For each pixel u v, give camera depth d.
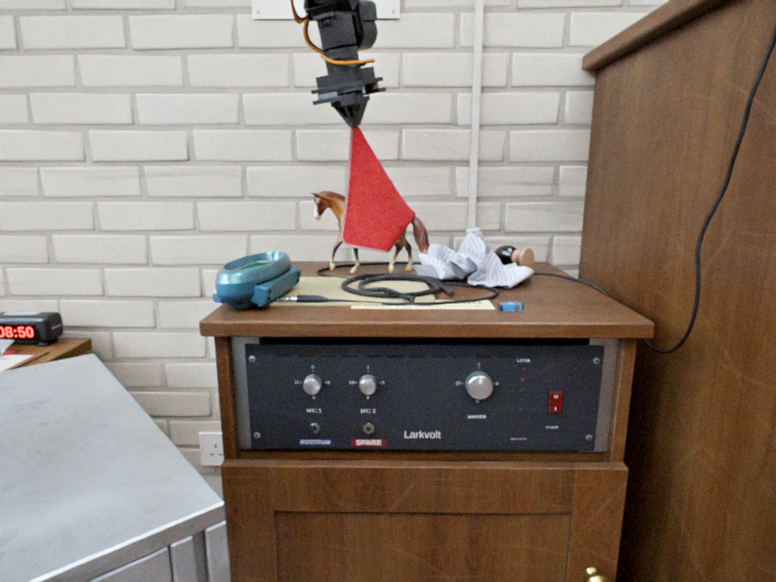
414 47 1.052
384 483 0.703
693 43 0.706
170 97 1.081
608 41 0.915
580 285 0.867
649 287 0.825
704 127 0.680
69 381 0.589
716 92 0.655
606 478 0.697
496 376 0.697
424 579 0.746
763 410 0.570
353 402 0.709
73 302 1.183
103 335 1.202
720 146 0.646
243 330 0.656
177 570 0.357
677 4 0.691
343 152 1.100
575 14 1.034
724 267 0.638
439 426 0.715
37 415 0.506
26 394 0.554
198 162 1.112
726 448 0.633
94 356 0.671
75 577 0.313
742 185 0.605
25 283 1.175
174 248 1.152
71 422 0.491
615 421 0.700
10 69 1.073
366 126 1.090
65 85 1.079
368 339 0.725
